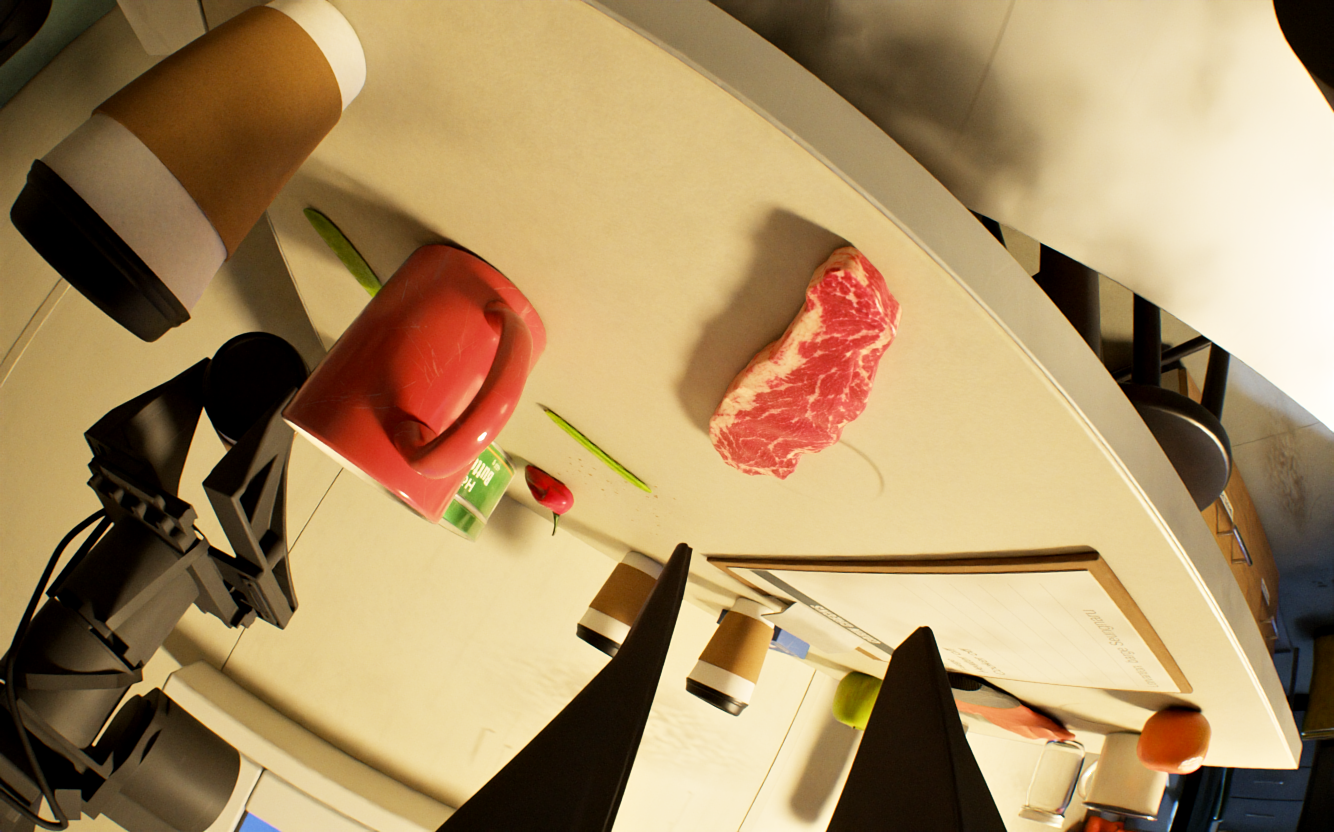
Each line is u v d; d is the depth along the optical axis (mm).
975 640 314
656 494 378
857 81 158
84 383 518
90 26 594
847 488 238
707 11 116
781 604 459
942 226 123
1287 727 210
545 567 676
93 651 158
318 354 644
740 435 224
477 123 155
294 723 520
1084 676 279
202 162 107
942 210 125
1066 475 153
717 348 198
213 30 111
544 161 158
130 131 92
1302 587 882
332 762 488
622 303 204
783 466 228
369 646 581
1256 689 181
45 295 512
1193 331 701
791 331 156
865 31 142
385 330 202
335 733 538
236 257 630
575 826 62
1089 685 289
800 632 458
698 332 196
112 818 146
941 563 249
